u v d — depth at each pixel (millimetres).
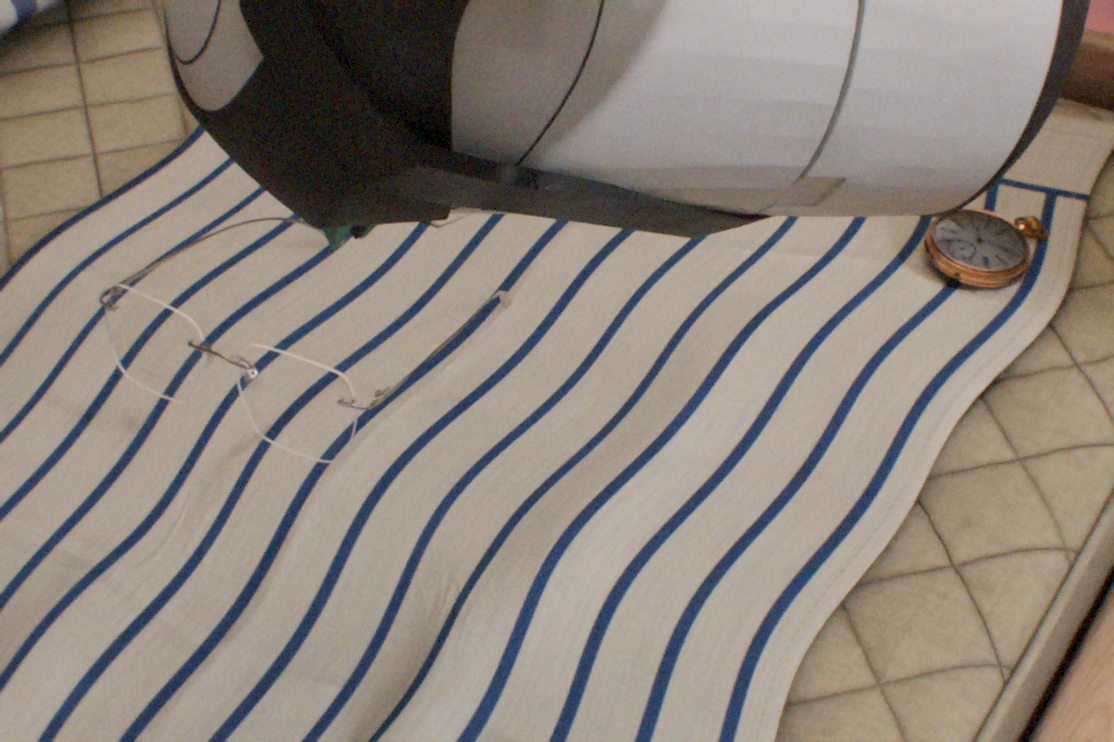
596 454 821
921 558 784
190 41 351
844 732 718
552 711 722
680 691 728
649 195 374
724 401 841
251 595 768
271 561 782
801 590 763
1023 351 877
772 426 835
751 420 837
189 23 350
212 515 802
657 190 372
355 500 807
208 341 885
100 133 1024
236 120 347
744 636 746
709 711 720
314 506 805
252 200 964
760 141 366
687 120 356
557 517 788
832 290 902
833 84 362
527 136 347
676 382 851
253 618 759
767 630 748
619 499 794
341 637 751
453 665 725
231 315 898
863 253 923
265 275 920
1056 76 382
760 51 352
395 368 868
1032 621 770
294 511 803
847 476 810
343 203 350
